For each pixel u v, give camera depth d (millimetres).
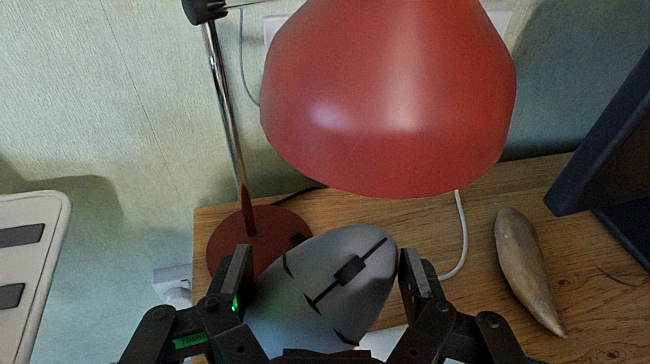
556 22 552
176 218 679
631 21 581
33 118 483
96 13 411
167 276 766
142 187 608
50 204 423
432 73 135
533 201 616
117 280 777
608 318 487
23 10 394
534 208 606
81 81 462
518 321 481
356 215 586
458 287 510
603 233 577
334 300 173
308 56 146
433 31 134
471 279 518
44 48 426
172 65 472
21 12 395
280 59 157
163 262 767
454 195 619
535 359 450
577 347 461
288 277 179
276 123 163
